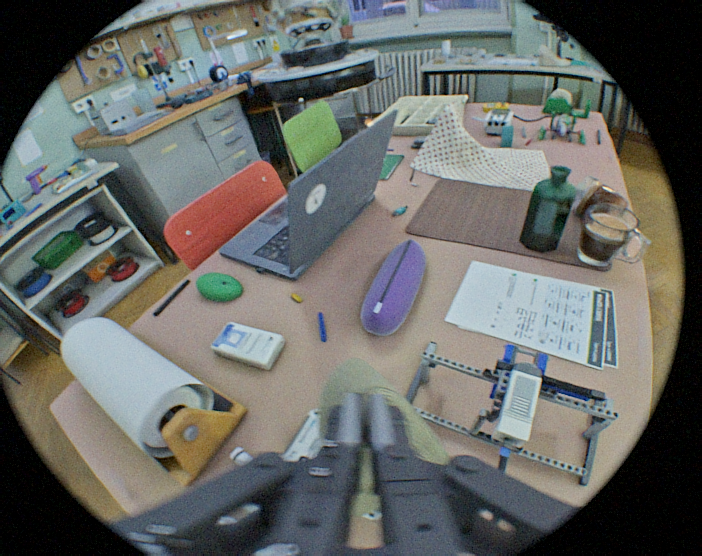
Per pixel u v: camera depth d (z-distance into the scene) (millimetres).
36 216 1208
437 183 724
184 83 2229
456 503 71
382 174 797
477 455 305
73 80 1551
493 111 902
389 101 3035
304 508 60
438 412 348
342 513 61
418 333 433
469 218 601
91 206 1849
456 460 79
